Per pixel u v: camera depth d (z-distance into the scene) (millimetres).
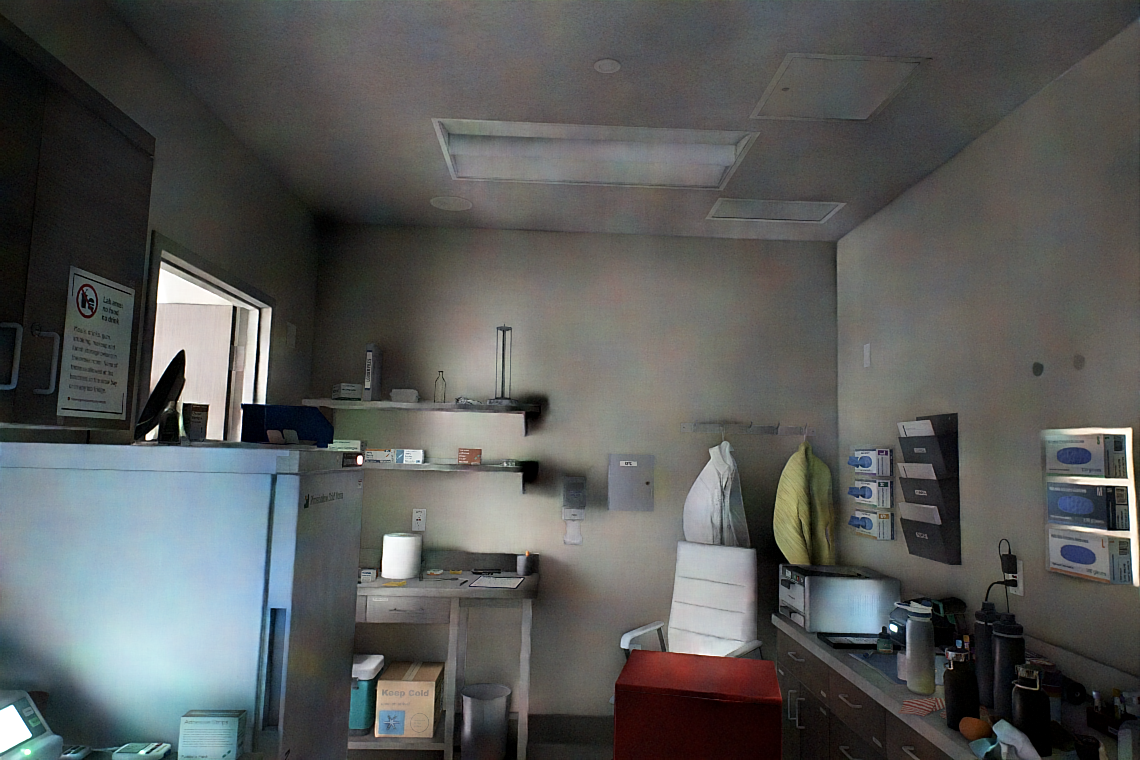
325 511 1895
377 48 2355
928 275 3203
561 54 2357
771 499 4090
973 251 2867
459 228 4182
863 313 3857
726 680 2582
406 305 4128
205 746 1539
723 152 3127
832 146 2984
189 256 2660
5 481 1665
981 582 2747
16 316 1269
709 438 4112
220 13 2194
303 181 3544
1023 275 2559
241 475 1684
